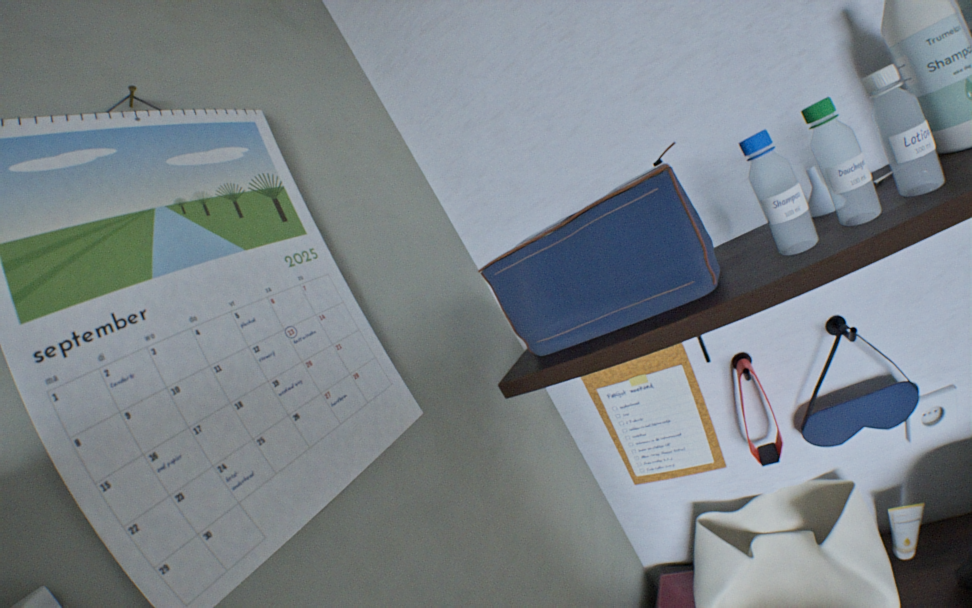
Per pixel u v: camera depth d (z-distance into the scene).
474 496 0.397
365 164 0.478
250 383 0.250
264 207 0.316
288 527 0.224
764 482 0.469
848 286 0.333
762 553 0.445
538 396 0.591
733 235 0.396
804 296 0.369
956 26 0.132
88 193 0.181
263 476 0.228
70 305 0.157
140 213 0.214
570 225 0.336
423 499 0.343
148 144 0.230
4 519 0.093
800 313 0.378
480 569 0.353
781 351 0.405
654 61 0.366
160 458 0.176
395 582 0.275
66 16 0.178
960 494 0.283
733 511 0.514
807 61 0.275
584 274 0.344
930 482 0.310
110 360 0.170
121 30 0.226
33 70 0.154
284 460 0.246
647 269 0.309
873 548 0.291
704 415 0.486
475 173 0.541
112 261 0.188
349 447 0.296
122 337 0.182
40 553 0.101
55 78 0.170
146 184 0.223
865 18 0.219
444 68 0.498
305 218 0.352
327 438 0.284
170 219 0.235
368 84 0.561
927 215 0.151
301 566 0.224
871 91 0.174
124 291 0.191
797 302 0.376
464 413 0.443
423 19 0.480
